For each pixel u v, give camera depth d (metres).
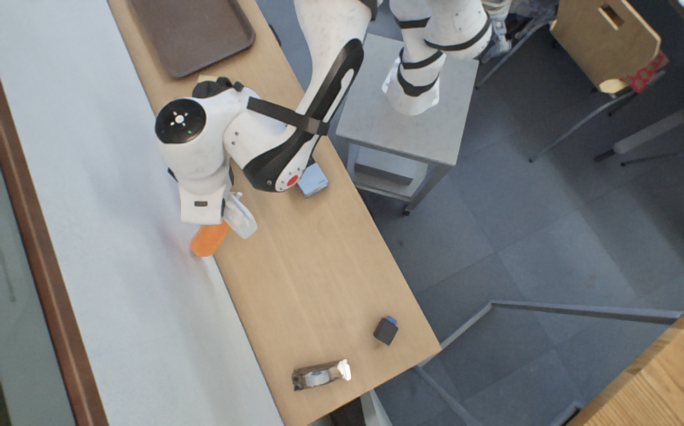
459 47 0.753
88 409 0.315
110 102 0.774
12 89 0.461
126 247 0.550
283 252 0.971
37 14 0.634
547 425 1.534
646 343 1.617
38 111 0.494
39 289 0.338
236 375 0.732
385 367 0.902
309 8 0.437
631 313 0.851
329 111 0.491
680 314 0.737
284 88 1.091
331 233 0.983
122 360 0.419
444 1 0.661
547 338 1.622
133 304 0.495
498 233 1.737
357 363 0.904
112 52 0.964
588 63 1.350
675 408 0.661
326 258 0.967
